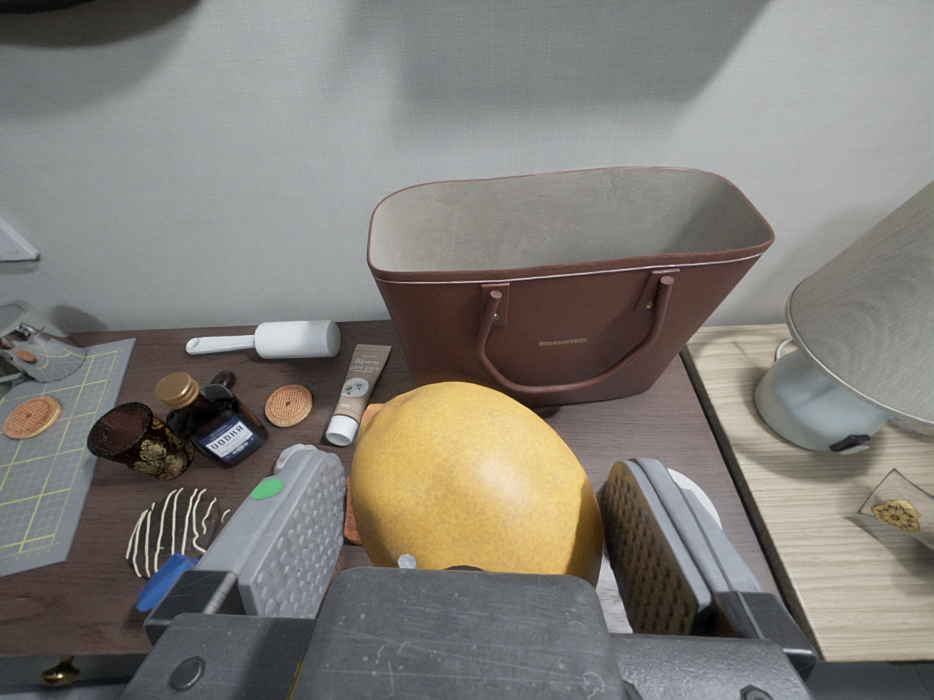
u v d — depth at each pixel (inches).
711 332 24.50
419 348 15.16
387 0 12.58
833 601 16.26
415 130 15.75
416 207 15.07
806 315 16.21
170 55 13.62
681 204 15.67
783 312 24.89
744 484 19.38
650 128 15.86
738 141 16.34
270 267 21.19
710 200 15.09
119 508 17.64
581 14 12.95
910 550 17.22
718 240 15.02
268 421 19.89
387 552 4.48
